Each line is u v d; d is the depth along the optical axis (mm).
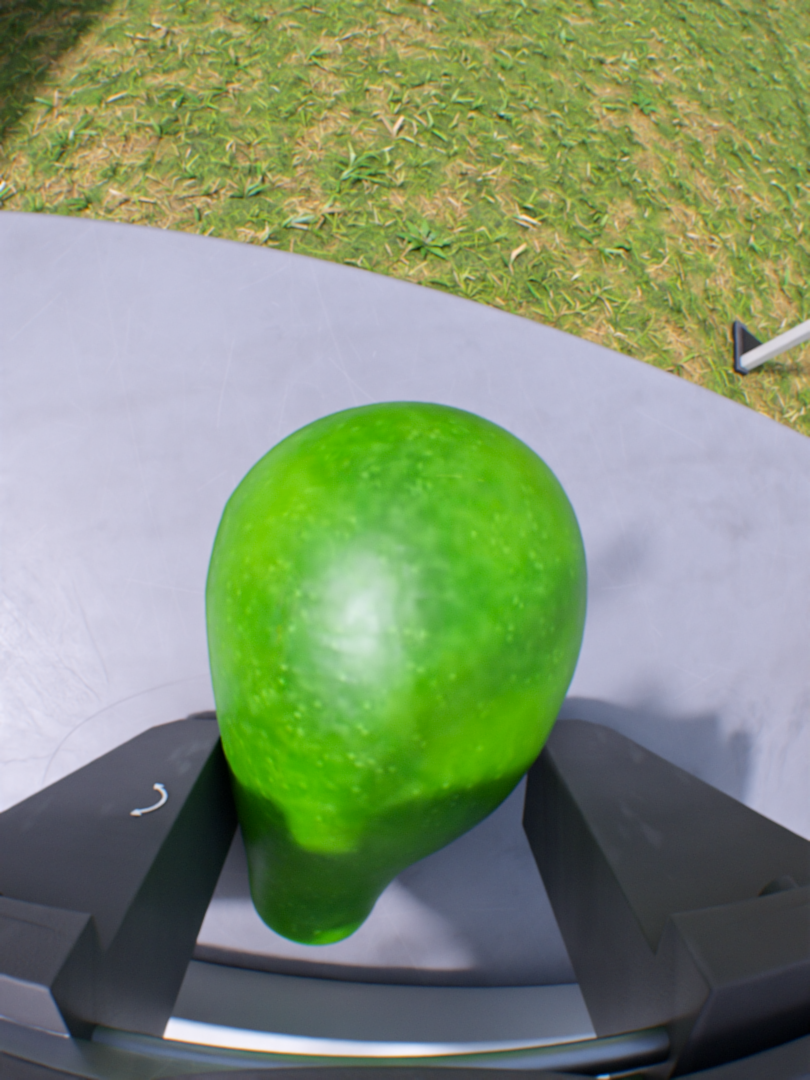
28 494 135
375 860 104
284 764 99
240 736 105
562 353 165
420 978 140
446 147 1014
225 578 104
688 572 166
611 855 80
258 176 922
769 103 1278
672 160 1132
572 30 1142
